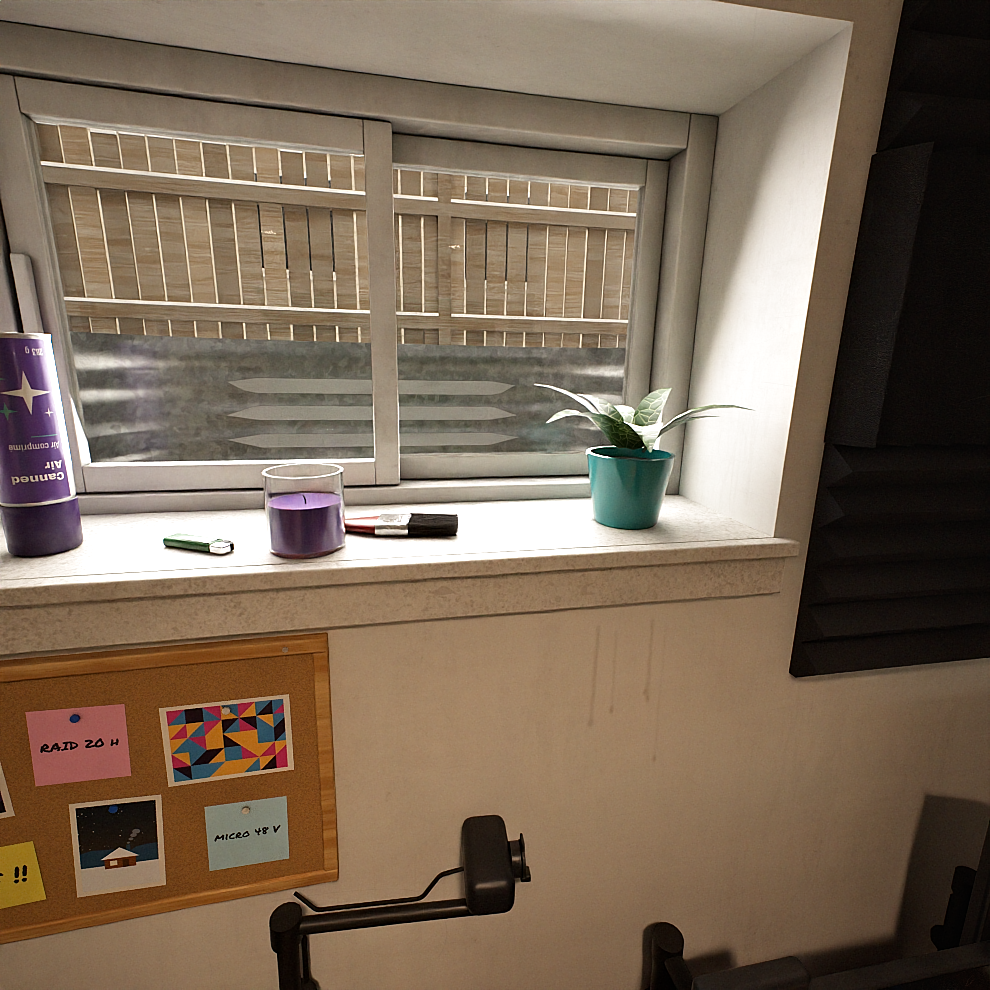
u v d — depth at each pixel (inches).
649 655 26.69
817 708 29.71
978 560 28.72
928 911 35.51
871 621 27.29
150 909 23.58
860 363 24.26
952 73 21.91
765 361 26.75
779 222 25.66
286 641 22.17
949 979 23.70
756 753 29.56
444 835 26.62
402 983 28.13
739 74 25.59
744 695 28.48
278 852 24.34
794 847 31.78
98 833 22.44
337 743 24.31
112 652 21.20
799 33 22.46
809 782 30.85
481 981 29.20
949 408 25.07
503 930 28.73
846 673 29.56
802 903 32.98
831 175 22.97
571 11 21.18
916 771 32.39
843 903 33.72
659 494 26.91
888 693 30.52
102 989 24.68
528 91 27.42
